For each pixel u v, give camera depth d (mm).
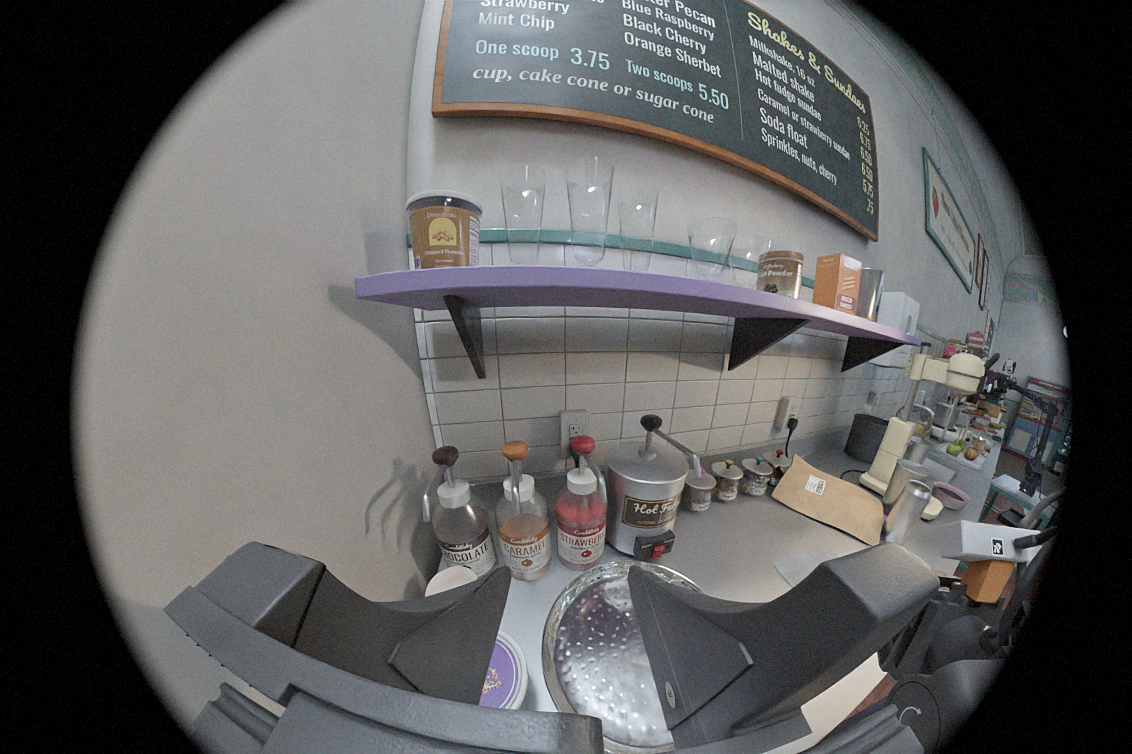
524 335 522
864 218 535
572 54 298
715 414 698
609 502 475
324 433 218
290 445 171
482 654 76
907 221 620
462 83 291
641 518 431
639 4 249
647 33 287
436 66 265
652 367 606
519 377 550
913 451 540
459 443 574
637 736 199
